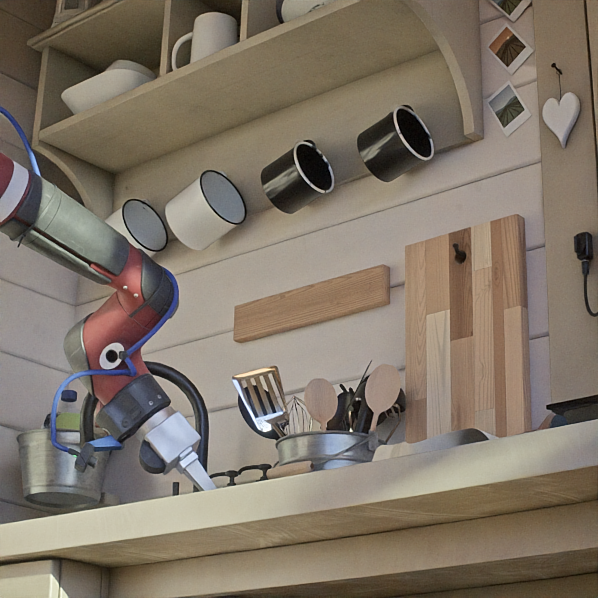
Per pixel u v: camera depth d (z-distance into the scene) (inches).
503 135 89.03
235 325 98.75
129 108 102.49
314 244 97.18
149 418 81.96
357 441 82.88
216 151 105.73
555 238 83.36
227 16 99.31
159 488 100.38
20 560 74.19
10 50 112.64
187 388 95.20
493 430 81.96
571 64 86.14
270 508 61.88
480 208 88.66
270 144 102.07
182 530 65.07
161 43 109.88
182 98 100.98
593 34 84.75
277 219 100.18
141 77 104.19
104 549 70.12
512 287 83.96
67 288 112.19
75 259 77.29
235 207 102.38
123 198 111.44
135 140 107.31
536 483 54.83
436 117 92.42
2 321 106.32
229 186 102.25
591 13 85.29
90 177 110.88
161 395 82.07
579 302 81.01
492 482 54.84
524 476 53.94
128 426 81.12
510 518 59.87
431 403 85.46
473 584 77.95
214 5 104.59
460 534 61.30
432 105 92.95
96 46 110.37
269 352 97.00
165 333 104.51
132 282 79.29
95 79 104.60
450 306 86.60
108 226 78.75
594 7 85.26
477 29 92.37
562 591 75.12
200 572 70.75
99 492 99.87
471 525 61.07
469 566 61.15
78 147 108.53
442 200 90.87
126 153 109.42
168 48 100.17
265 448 94.78
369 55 94.84
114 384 81.50
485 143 89.81
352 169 96.05
